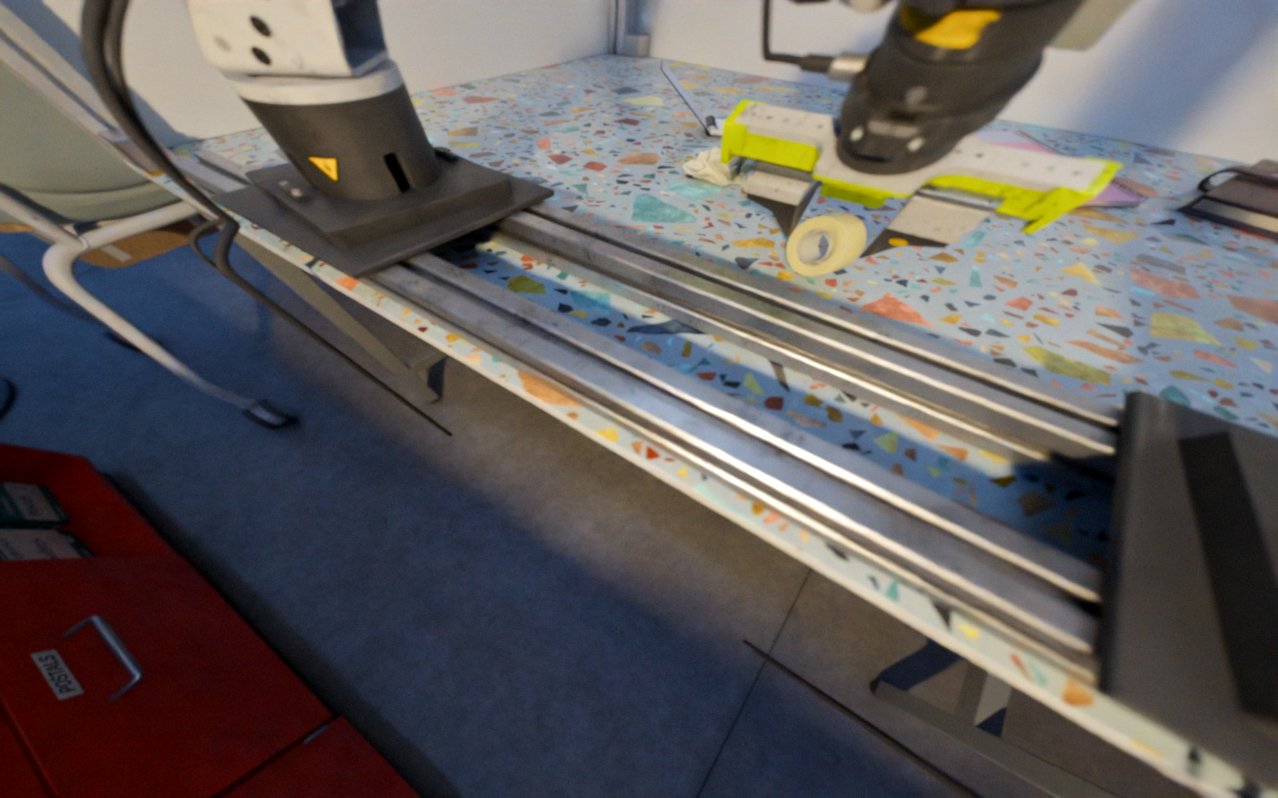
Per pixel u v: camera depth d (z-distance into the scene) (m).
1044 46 0.122
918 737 0.661
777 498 0.167
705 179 0.389
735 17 0.618
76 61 0.343
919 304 0.278
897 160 0.168
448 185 0.256
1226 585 0.120
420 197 0.245
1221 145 0.464
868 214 0.361
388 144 0.219
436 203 0.244
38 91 0.333
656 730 0.659
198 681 0.513
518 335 0.196
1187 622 0.117
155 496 0.893
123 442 0.979
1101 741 0.664
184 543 0.830
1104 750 0.657
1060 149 0.478
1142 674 0.108
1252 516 0.125
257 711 0.523
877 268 0.305
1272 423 0.218
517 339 0.194
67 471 0.832
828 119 0.191
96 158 0.579
